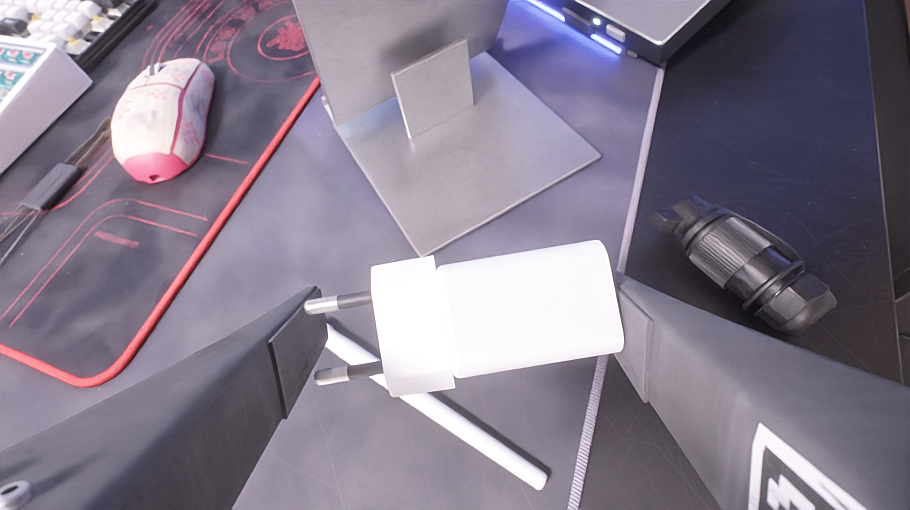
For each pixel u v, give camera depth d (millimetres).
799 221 266
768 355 76
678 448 216
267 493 231
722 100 321
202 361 91
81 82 429
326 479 230
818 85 315
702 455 78
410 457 229
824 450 54
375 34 265
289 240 312
